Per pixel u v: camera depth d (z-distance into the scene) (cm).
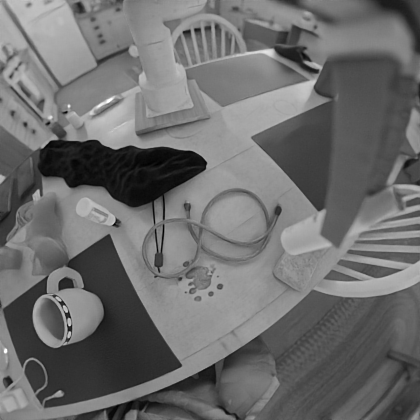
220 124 38.9
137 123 37.5
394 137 5.9
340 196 7.3
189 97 39.8
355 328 78.1
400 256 92.7
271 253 28.4
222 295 26.2
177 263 28.1
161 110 37.4
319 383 66.7
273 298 25.7
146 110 38.5
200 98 40.2
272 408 62.9
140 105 40.2
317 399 62.0
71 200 32.6
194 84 43.0
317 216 11.5
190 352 22.7
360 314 81.3
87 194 33.0
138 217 31.0
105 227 30.4
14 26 67.8
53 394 16.5
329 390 63.4
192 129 38.5
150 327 24.0
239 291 26.3
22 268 26.7
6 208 31.0
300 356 75.6
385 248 27.3
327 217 8.9
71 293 19.5
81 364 20.5
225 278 27.1
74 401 16.8
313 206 31.3
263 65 51.3
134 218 31.0
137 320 24.4
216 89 44.3
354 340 75.0
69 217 31.2
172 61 28.5
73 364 20.2
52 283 17.9
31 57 117.1
